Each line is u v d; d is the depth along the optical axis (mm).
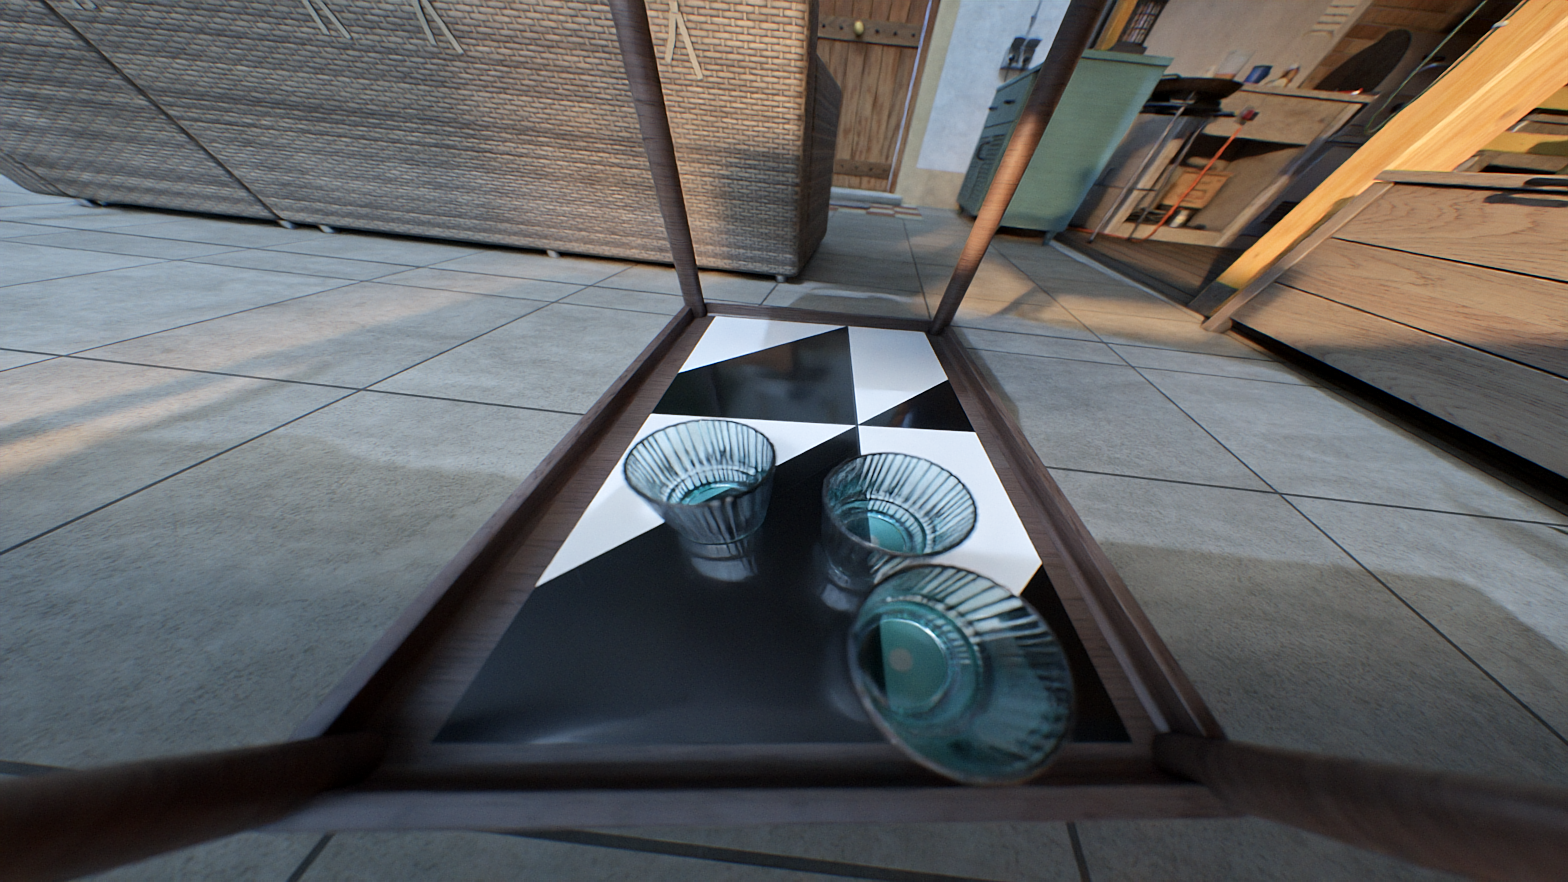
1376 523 477
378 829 127
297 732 144
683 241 452
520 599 209
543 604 207
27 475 365
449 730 162
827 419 370
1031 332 923
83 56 757
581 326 734
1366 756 275
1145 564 395
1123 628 215
